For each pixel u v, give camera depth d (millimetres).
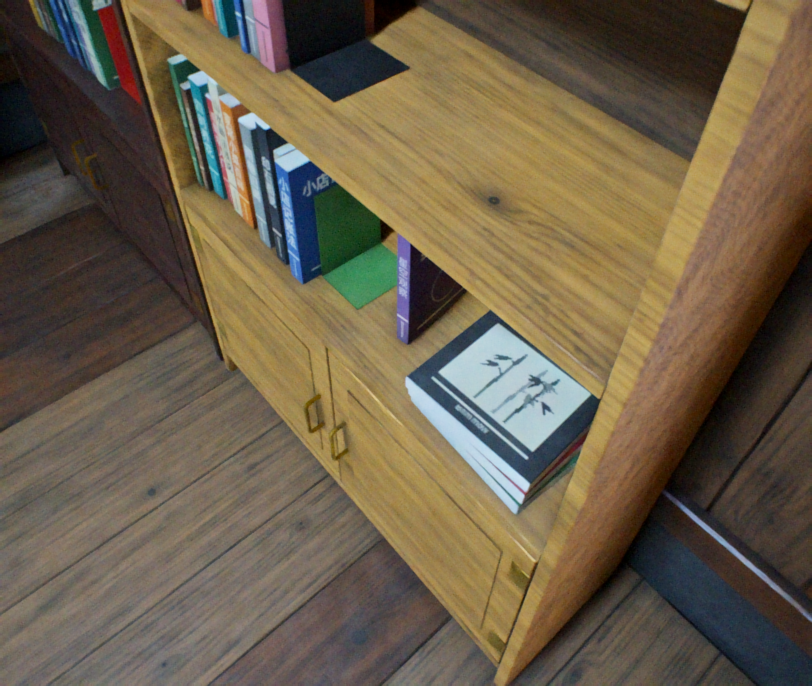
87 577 1285
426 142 759
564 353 582
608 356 577
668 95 733
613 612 1276
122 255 1818
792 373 833
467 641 1232
